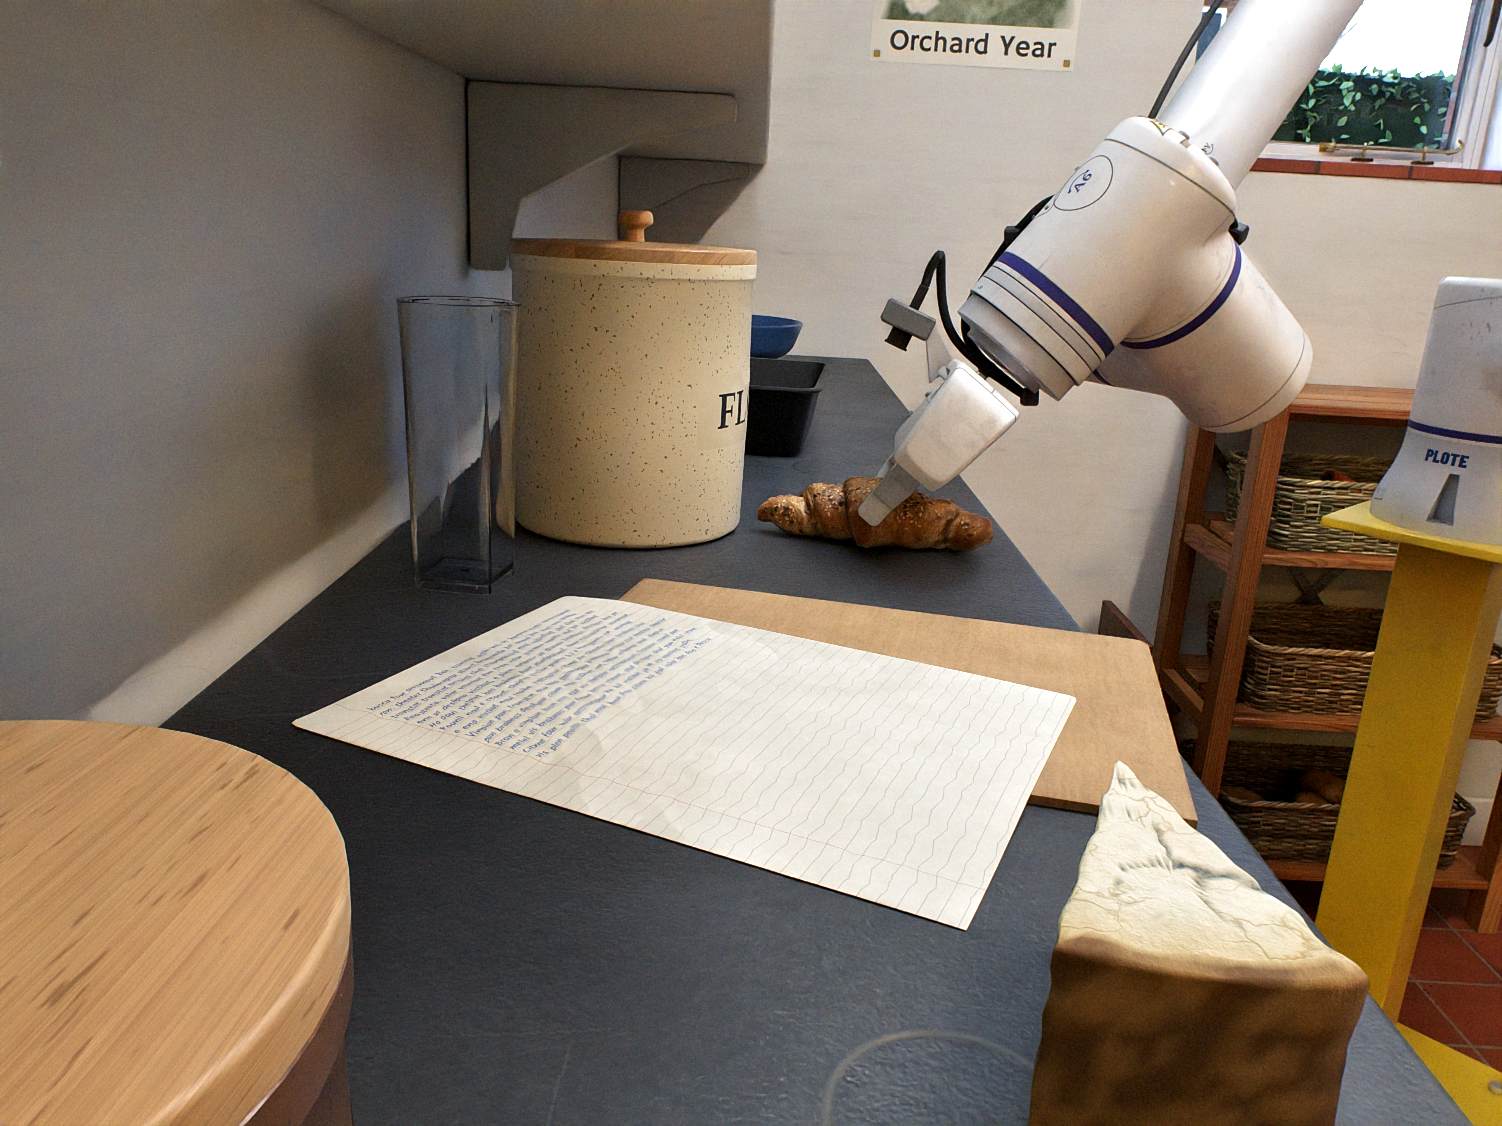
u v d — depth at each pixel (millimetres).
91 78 413
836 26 1861
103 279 428
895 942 357
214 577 530
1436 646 1347
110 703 448
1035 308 726
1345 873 1468
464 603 645
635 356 725
